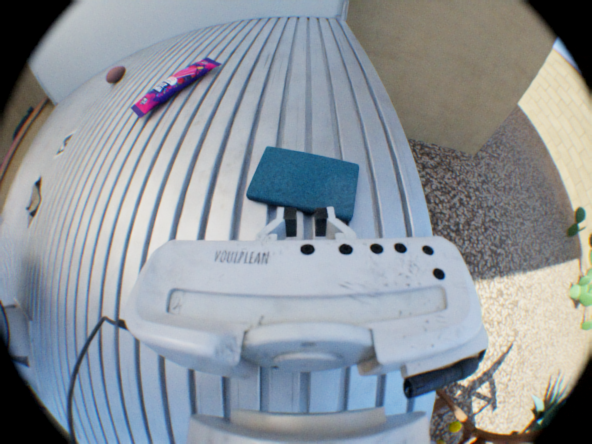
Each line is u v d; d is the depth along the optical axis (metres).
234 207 0.214
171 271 0.101
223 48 0.390
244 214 0.210
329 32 0.433
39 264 0.168
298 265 0.105
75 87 0.511
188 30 0.515
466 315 0.073
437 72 0.761
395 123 0.268
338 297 0.093
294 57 0.346
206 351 0.061
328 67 0.340
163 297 0.088
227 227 0.204
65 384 0.096
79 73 0.448
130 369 0.139
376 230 0.217
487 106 0.828
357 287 0.094
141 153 0.250
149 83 0.341
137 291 0.082
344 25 0.482
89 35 0.288
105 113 0.314
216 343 0.065
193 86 0.312
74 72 0.419
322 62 0.338
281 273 0.102
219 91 0.297
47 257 0.176
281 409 0.139
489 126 0.967
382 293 0.092
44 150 0.308
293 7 0.482
